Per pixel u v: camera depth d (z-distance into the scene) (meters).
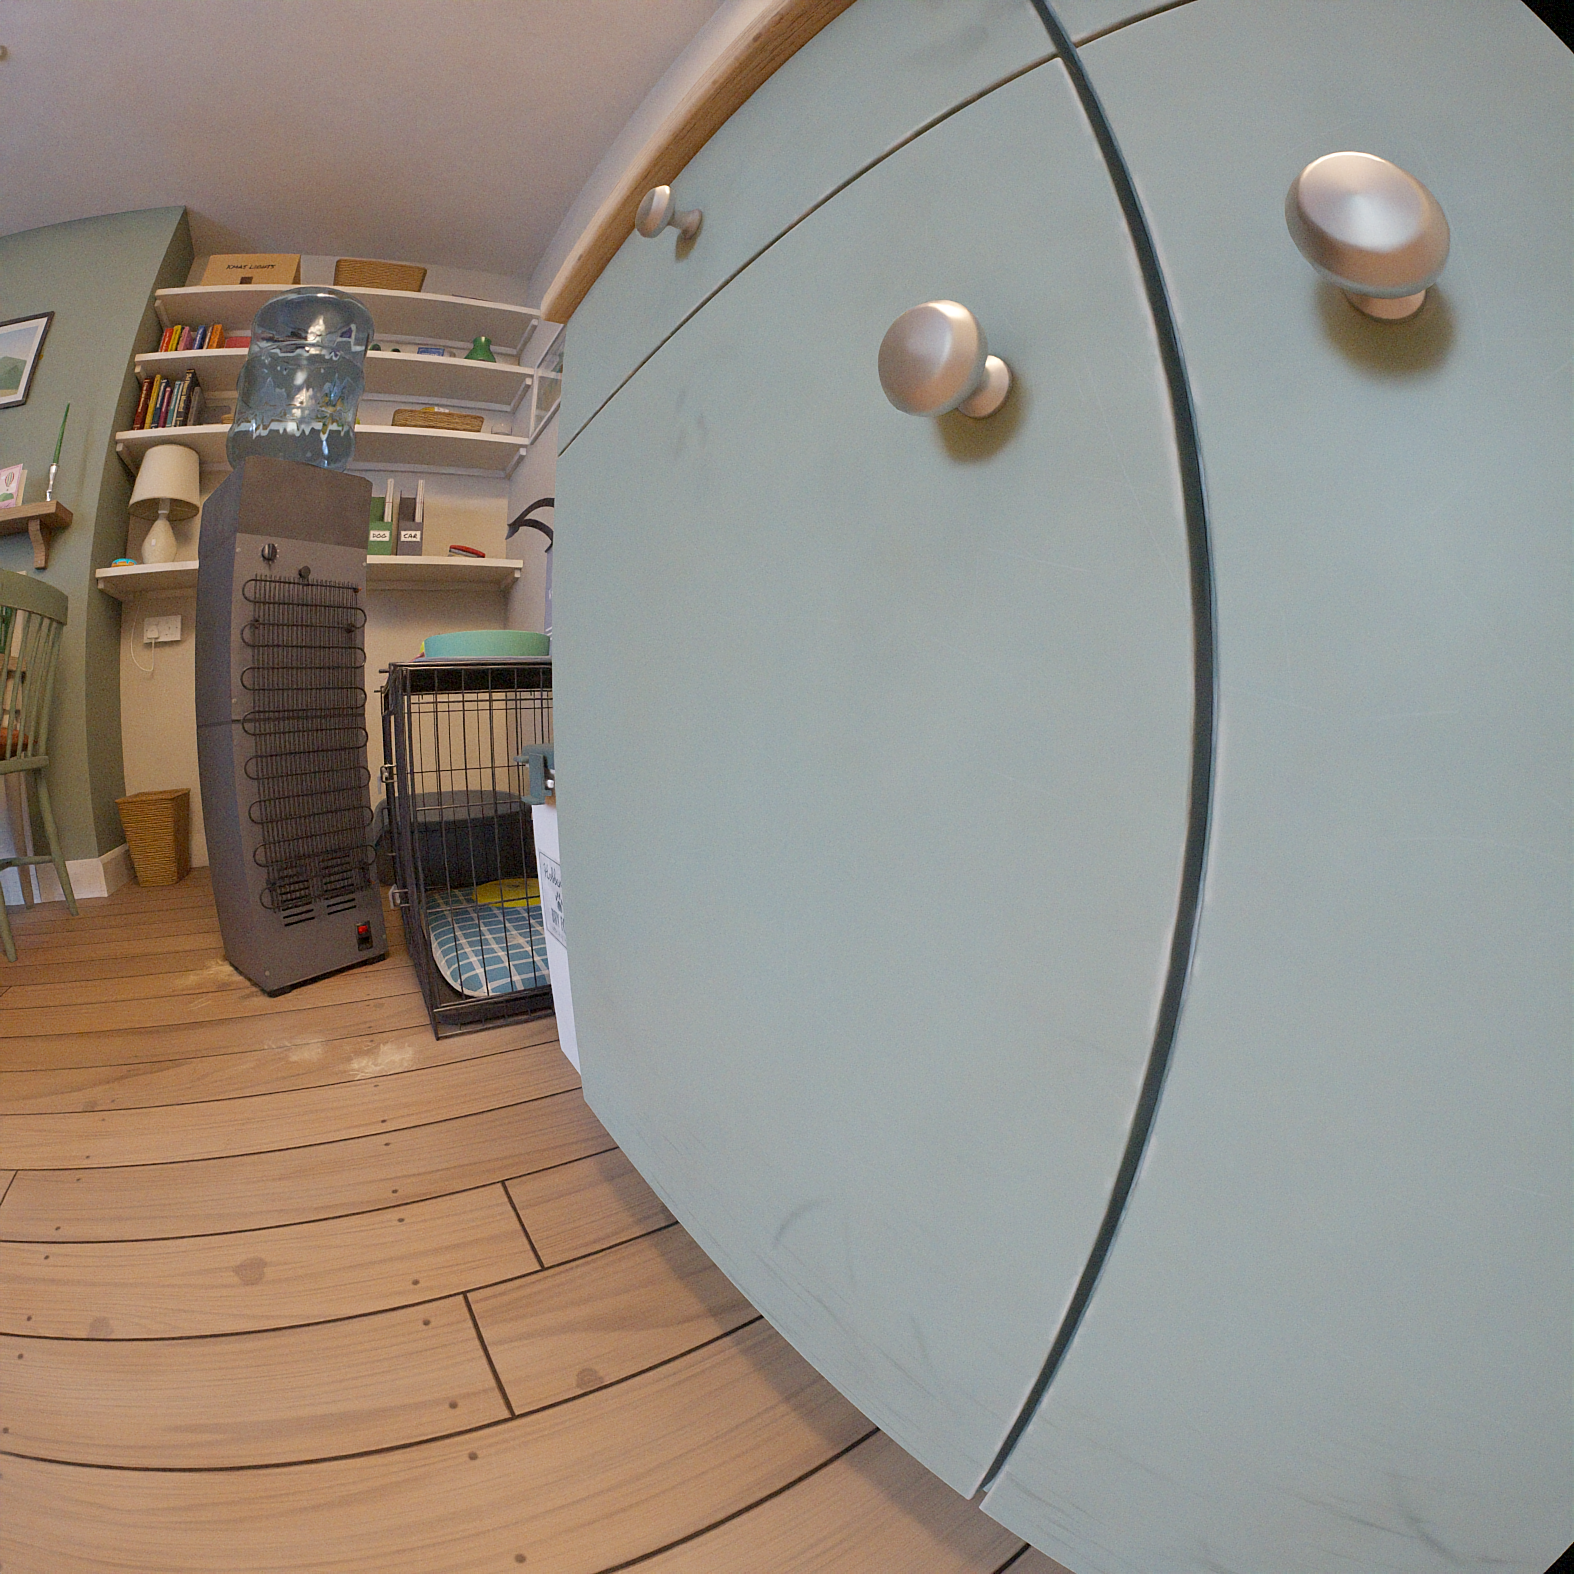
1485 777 0.067
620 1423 0.288
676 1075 0.361
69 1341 0.173
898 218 0.162
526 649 0.920
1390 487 0.075
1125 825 0.137
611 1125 0.484
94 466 1.095
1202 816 0.132
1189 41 0.060
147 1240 0.323
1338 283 0.058
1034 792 0.158
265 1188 0.452
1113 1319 0.131
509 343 2.072
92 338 0.949
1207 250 0.090
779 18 0.156
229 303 1.299
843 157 0.175
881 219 0.168
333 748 0.958
